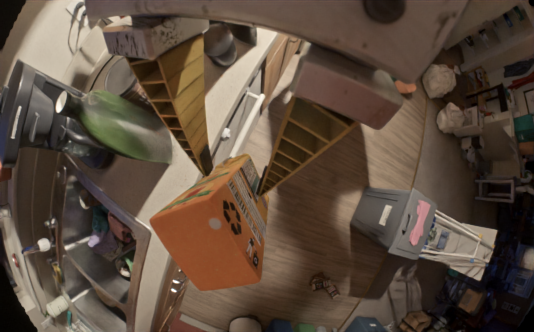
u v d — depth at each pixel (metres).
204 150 0.107
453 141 1.625
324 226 1.324
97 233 0.420
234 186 0.091
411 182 1.465
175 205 0.070
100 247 0.396
